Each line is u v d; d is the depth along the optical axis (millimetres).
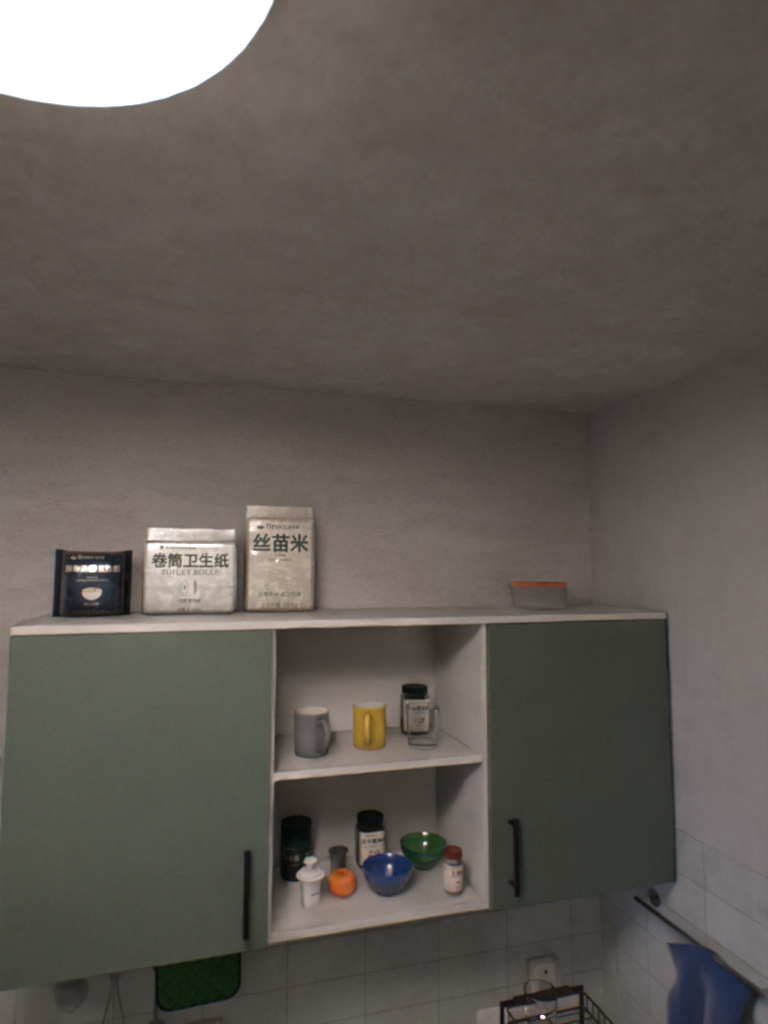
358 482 1716
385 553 1720
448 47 566
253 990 1529
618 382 1606
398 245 918
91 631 1206
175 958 1199
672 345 1334
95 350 1378
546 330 1251
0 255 952
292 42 561
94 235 893
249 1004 1524
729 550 1409
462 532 1788
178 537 1499
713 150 705
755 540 1344
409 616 1423
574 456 1912
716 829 1422
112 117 656
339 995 1584
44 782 1163
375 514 1722
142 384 1583
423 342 1321
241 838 1250
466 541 1789
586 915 1788
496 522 1821
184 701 1242
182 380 1602
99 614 1381
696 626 1495
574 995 1743
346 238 899
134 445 1565
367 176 755
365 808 1632
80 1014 1425
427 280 1032
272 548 1533
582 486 1910
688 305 1128
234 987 1475
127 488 1552
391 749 1467
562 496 1888
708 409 1478
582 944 1777
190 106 640
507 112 647
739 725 1370
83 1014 1426
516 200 804
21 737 1159
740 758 1365
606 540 1829
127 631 1224
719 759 1419
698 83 607
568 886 1434
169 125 668
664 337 1287
